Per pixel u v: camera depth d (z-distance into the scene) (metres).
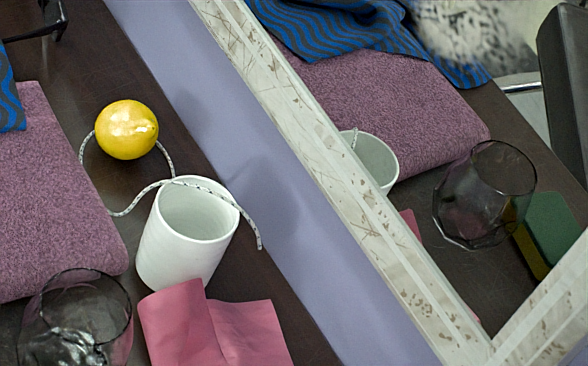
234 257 1.132
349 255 1.044
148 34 1.243
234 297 1.102
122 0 1.272
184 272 1.036
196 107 1.199
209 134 1.191
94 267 1.040
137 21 1.256
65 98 1.194
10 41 1.171
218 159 1.189
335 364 1.090
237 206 1.034
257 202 1.148
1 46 1.160
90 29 1.267
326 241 1.068
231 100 1.141
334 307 1.084
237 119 1.140
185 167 1.185
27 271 1.009
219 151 1.183
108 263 1.047
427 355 0.987
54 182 1.079
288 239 1.119
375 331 1.040
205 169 1.192
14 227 1.033
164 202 1.057
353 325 1.066
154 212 1.016
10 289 1.000
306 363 1.080
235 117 1.142
